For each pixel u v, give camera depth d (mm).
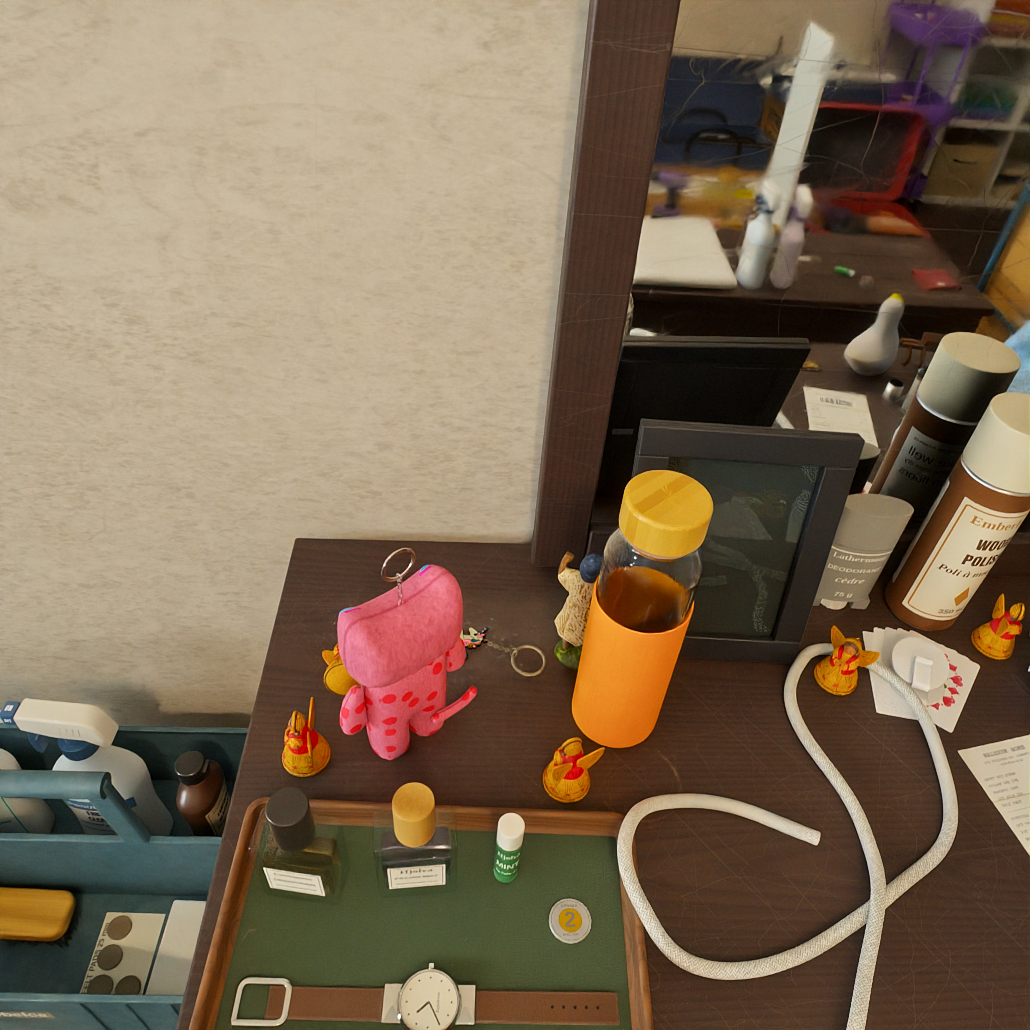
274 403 694
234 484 756
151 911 849
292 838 464
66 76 514
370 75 518
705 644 682
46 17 491
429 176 564
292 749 583
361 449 730
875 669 685
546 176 565
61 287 615
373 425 712
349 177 563
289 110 532
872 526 671
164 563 828
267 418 705
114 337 646
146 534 799
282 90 523
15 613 878
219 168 557
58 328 639
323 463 741
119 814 729
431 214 583
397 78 520
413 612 516
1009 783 621
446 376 678
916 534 710
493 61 514
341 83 521
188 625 897
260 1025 466
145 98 524
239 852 526
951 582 685
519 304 634
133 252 597
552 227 591
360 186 568
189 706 1006
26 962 804
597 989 494
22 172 555
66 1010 716
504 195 574
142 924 838
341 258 604
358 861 544
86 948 818
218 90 522
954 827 581
